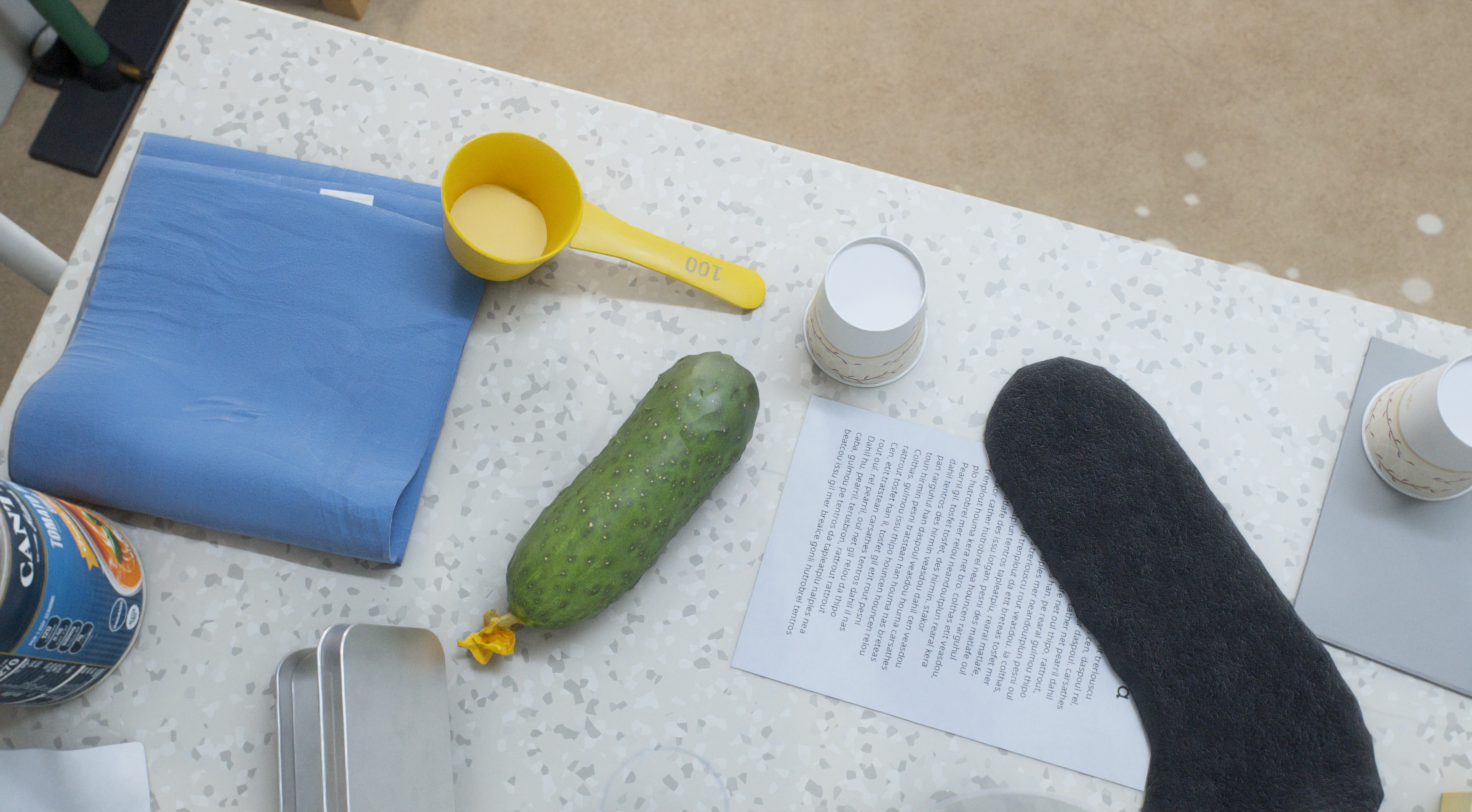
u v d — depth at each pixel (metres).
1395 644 0.591
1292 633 0.586
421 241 0.642
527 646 0.597
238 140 0.665
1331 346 0.631
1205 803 0.569
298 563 0.608
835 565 0.604
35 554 0.514
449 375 0.623
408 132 0.666
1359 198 1.605
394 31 1.679
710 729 0.586
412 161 0.661
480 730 0.587
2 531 0.495
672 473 0.571
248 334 0.632
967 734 0.584
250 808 0.579
